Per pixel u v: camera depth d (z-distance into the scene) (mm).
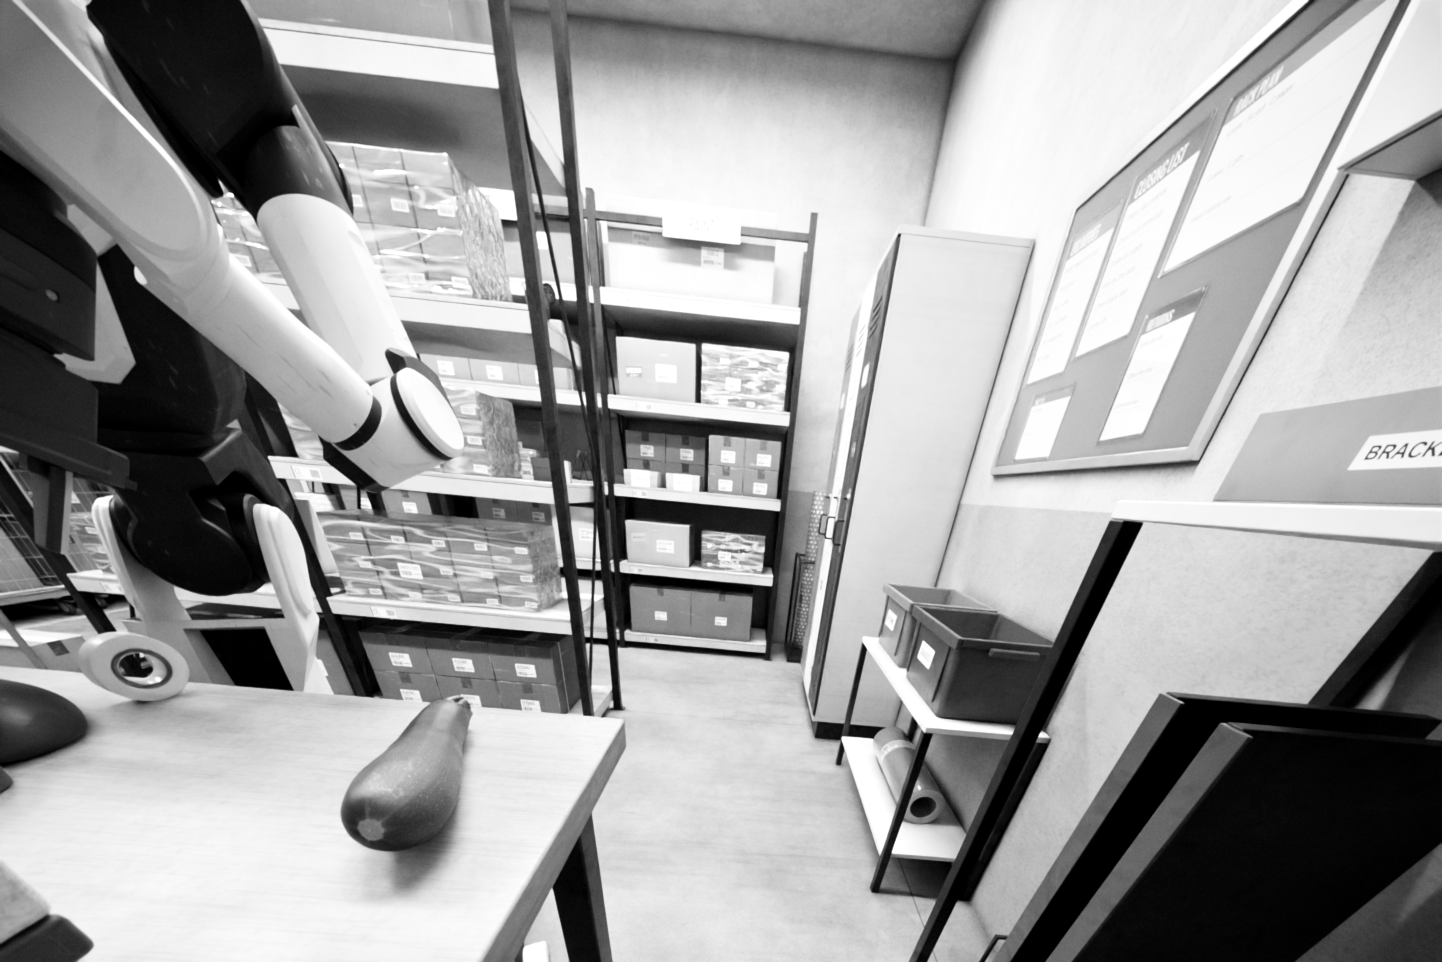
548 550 1958
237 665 675
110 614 3247
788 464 2876
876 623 2152
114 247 417
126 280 430
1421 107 516
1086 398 1162
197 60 389
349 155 1235
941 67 2348
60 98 266
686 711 2658
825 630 2231
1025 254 1488
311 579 1807
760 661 3552
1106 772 1019
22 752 313
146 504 536
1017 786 1292
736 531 3547
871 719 2429
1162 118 1011
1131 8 1133
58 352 315
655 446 3036
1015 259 1495
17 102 256
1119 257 1087
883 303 1576
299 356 401
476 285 1393
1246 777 450
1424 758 433
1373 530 299
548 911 1371
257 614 2168
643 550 3205
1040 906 666
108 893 232
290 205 437
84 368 445
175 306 352
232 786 312
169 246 314
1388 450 324
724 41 2324
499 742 391
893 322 1585
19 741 312
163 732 361
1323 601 657
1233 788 457
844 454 2092
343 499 3084
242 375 583
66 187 280
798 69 2364
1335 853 500
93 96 274
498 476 1692
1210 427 832
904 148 2496
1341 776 446
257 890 241
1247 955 600
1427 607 546
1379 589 599
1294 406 713
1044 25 1528
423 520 1756
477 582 1849
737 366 2666
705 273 2458
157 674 405
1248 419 779
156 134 410
